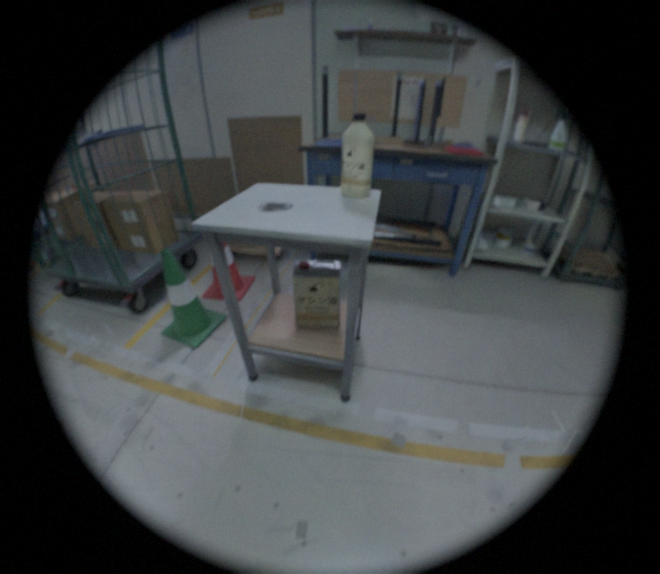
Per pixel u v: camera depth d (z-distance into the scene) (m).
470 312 1.419
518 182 1.735
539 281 1.670
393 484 0.757
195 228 0.653
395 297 1.530
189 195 1.559
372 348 1.216
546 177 1.661
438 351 1.198
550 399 0.962
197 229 0.654
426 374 1.096
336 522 0.674
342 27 1.437
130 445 0.822
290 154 1.994
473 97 1.512
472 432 0.881
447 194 1.911
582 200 1.663
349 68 1.579
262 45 1.582
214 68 1.720
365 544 0.625
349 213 0.696
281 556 0.596
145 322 1.347
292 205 0.750
